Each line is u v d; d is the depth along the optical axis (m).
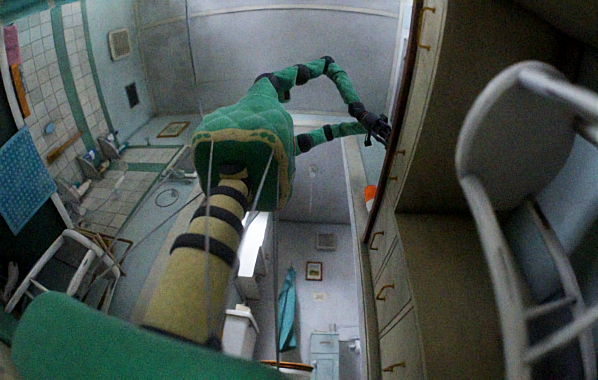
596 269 0.248
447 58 0.437
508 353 0.150
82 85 1.238
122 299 0.799
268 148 0.689
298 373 1.392
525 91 0.233
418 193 0.692
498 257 0.227
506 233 0.654
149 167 1.555
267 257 2.394
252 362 0.227
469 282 0.536
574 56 0.285
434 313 0.481
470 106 0.501
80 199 1.252
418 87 0.565
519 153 0.298
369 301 0.866
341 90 1.046
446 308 0.487
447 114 0.524
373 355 0.695
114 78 1.602
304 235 3.137
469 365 0.362
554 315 0.254
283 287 2.435
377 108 2.230
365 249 1.067
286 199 0.844
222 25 1.780
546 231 0.292
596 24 0.110
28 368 0.092
